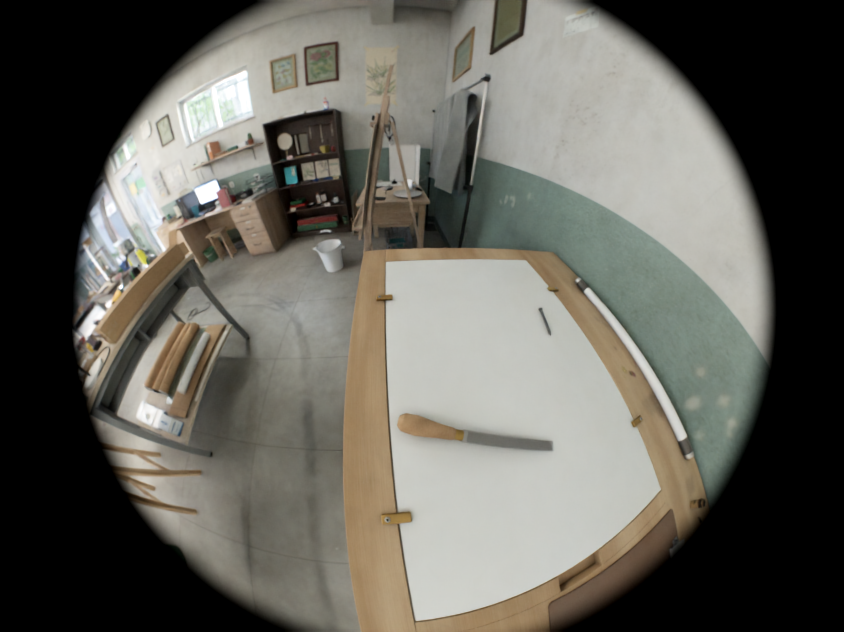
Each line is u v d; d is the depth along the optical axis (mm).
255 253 2087
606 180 386
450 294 455
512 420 262
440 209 2423
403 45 1054
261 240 1949
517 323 403
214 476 548
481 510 175
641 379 296
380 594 90
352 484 191
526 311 431
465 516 170
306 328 1362
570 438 234
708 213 140
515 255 617
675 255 243
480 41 646
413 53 1142
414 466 216
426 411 271
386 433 244
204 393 866
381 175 2253
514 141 761
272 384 1027
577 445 224
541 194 686
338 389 1070
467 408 276
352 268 1921
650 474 156
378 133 732
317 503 625
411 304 425
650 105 156
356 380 297
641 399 263
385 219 1540
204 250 1918
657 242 284
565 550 116
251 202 1567
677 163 169
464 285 482
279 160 1730
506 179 914
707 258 165
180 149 1048
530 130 629
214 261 2035
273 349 1204
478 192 1280
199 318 1306
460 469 214
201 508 384
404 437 243
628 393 277
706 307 178
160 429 453
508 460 220
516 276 529
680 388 227
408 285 470
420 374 313
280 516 531
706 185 123
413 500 184
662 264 281
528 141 667
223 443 698
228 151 1343
